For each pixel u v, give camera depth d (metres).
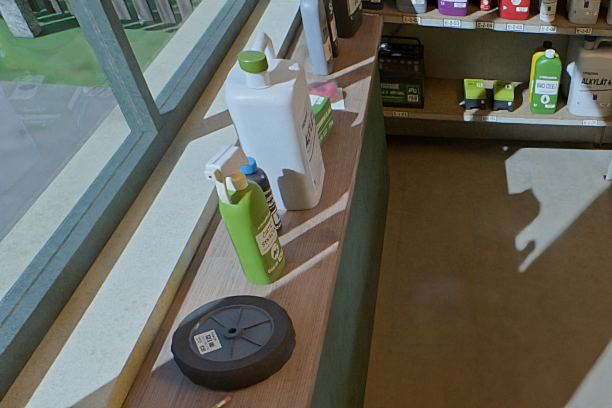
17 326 0.839
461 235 2.257
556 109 2.427
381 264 2.097
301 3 1.512
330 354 1.190
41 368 0.845
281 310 0.937
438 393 1.711
